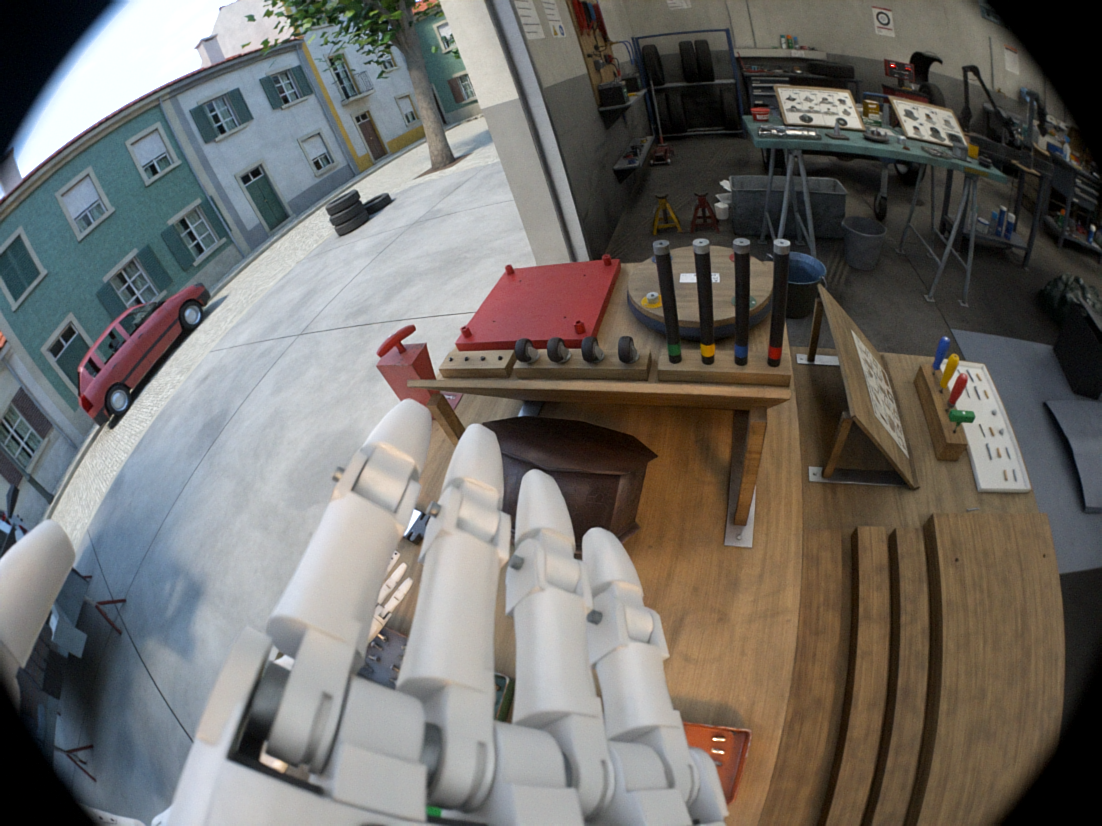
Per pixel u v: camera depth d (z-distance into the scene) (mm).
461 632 57
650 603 520
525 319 1000
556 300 1020
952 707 375
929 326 1526
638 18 3609
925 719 418
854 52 2843
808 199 1585
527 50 1340
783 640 428
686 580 526
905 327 1574
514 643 531
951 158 1028
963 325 1449
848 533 732
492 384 490
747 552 523
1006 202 2087
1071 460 785
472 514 81
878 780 376
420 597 64
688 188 3249
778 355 663
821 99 1463
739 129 4422
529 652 65
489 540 81
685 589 518
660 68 4016
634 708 64
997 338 1315
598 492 467
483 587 67
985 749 274
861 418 660
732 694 407
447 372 963
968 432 737
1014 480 598
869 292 1803
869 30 2475
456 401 908
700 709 407
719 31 3326
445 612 59
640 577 549
